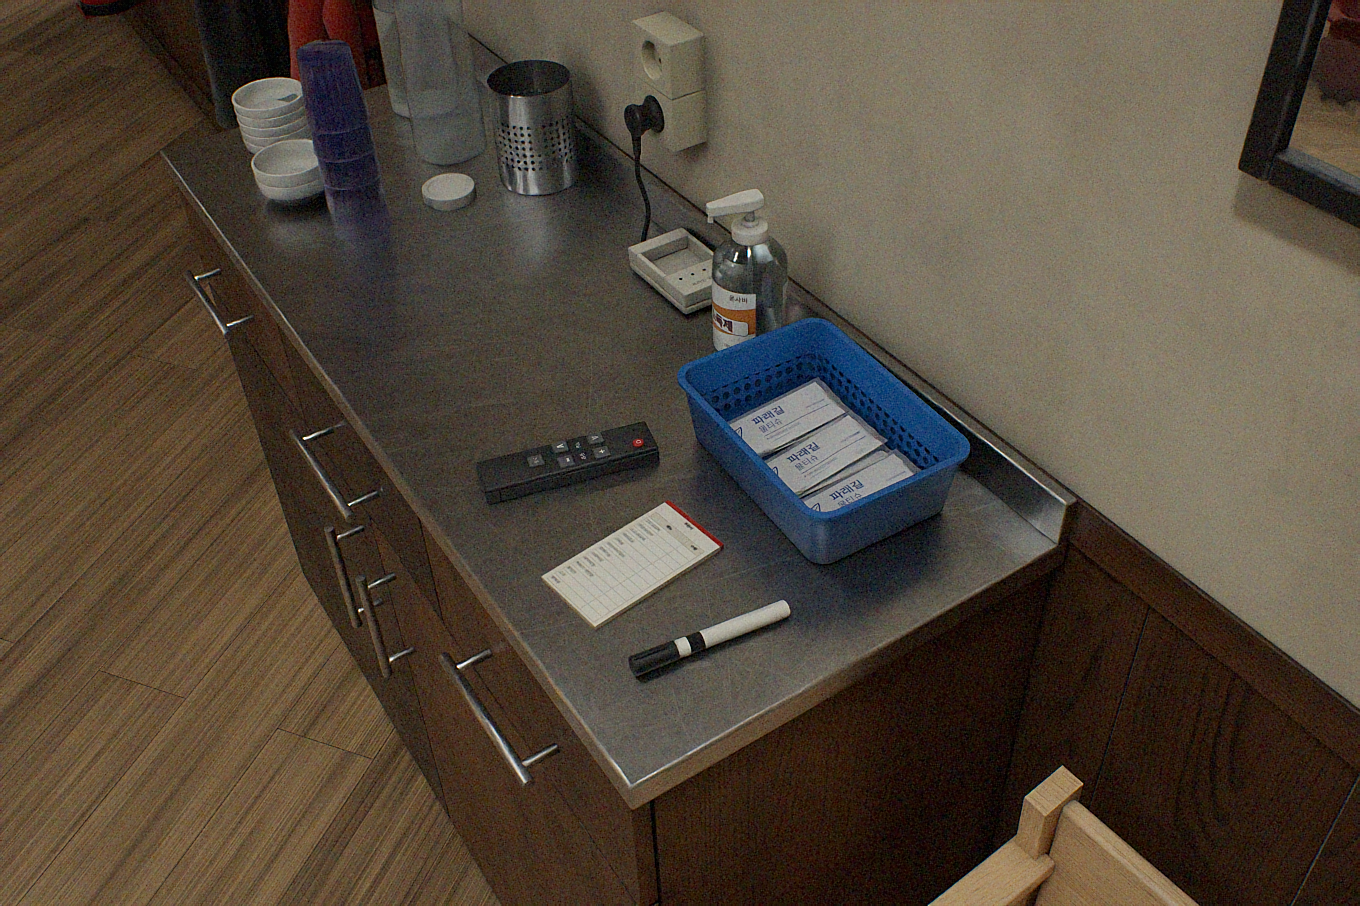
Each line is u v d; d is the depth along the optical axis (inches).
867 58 43.84
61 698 85.90
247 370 73.12
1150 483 40.16
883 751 46.54
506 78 62.62
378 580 57.82
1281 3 30.23
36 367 113.40
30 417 108.22
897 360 49.12
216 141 68.27
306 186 61.93
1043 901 45.01
